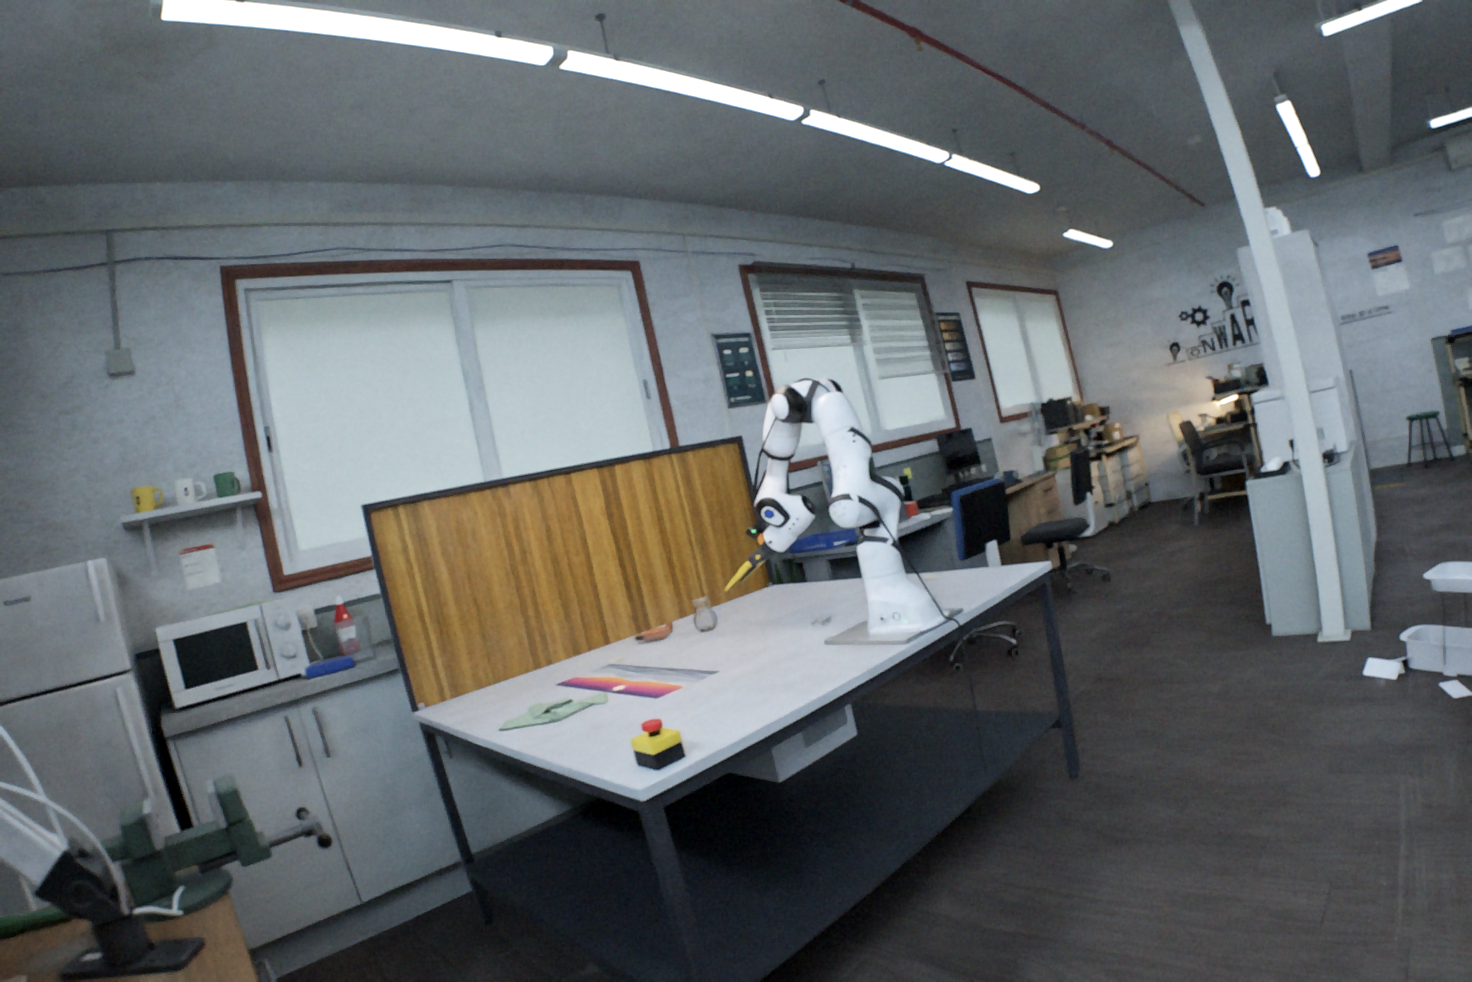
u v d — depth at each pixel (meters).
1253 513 2.970
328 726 2.170
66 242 2.174
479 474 3.325
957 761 2.214
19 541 1.992
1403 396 5.678
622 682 2.054
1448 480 4.629
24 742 1.540
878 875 1.675
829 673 1.696
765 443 2.181
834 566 4.496
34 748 1.556
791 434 2.140
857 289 5.406
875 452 5.217
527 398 3.508
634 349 3.966
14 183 2.020
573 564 2.653
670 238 4.225
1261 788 1.871
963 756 2.238
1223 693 2.585
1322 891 1.361
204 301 2.528
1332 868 1.420
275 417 2.736
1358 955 1.136
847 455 1.927
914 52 3.027
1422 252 5.324
